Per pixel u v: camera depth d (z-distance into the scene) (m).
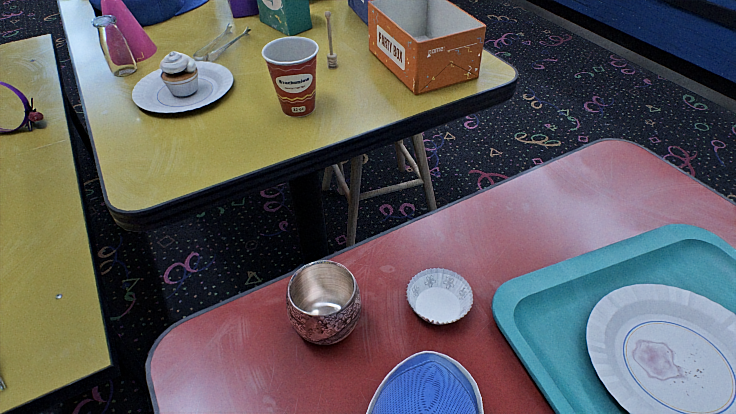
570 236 0.618
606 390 0.471
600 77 2.307
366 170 1.869
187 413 0.471
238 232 1.655
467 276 0.578
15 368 0.827
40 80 1.534
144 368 1.307
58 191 1.151
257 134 0.797
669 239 0.584
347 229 1.550
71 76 2.466
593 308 0.537
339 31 1.064
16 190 1.158
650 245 0.578
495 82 0.892
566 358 0.496
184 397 0.482
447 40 0.818
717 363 0.486
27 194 1.147
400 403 0.419
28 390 0.798
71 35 1.089
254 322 0.541
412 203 1.731
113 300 1.469
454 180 1.813
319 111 0.841
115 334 1.056
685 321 0.520
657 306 0.529
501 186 0.690
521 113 2.113
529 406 0.466
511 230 0.629
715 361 0.488
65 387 0.803
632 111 2.098
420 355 0.456
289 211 1.721
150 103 0.858
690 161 1.850
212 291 1.482
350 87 0.894
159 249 1.611
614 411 0.457
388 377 0.457
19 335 0.873
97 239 1.651
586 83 2.273
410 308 0.548
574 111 2.112
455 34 0.818
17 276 0.970
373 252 0.609
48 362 0.833
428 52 0.817
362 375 0.493
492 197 0.674
